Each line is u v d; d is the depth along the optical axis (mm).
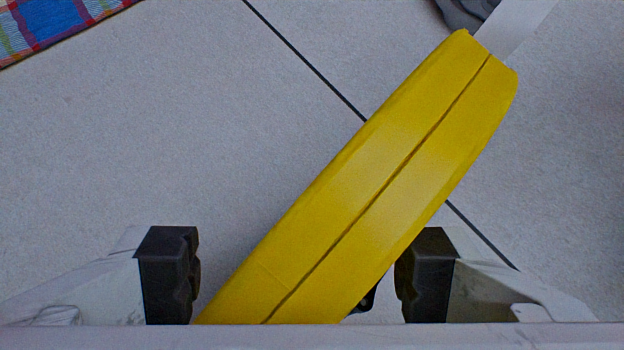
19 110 299
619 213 264
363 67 303
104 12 315
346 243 84
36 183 280
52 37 308
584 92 293
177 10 324
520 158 278
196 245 110
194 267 111
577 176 273
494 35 141
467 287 96
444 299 102
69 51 314
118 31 319
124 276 92
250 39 314
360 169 85
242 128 290
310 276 85
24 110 299
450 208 268
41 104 300
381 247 84
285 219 85
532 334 63
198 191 276
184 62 309
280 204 272
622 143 280
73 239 267
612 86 294
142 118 294
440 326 64
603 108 288
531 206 267
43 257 264
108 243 266
